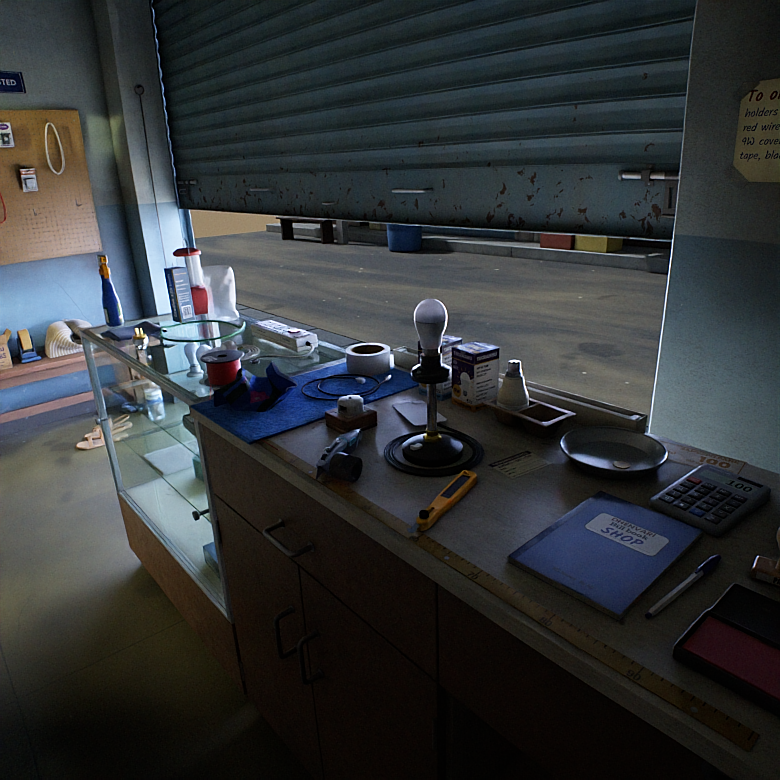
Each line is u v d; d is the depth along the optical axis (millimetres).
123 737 1517
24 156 3091
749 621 595
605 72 1417
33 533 2435
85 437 3281
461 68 1743
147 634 1875
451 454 947
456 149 1835
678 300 1173
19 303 3280
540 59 1545
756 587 646
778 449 1097
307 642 1126
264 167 2711
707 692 521
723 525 738
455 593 695
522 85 1603
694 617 611
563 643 589
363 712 1013
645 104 1368
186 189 3354
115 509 2593
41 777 1419
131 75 3125
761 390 1095
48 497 2711
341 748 1136
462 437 1025
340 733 1118
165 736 1519
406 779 958
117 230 3519
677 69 1294
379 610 876
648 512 781
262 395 1248
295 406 1195
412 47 1855
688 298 1157
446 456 942
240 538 1254
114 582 2124
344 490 880
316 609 1049
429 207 1976
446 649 768
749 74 972
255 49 2515
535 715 665
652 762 550
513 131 1666
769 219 1009
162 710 1598
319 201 2440
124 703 1621
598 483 873
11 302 3252
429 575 726
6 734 1534
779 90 946
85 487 2788
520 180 1681
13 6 2929
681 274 1155
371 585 875
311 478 922
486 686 722
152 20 3116
